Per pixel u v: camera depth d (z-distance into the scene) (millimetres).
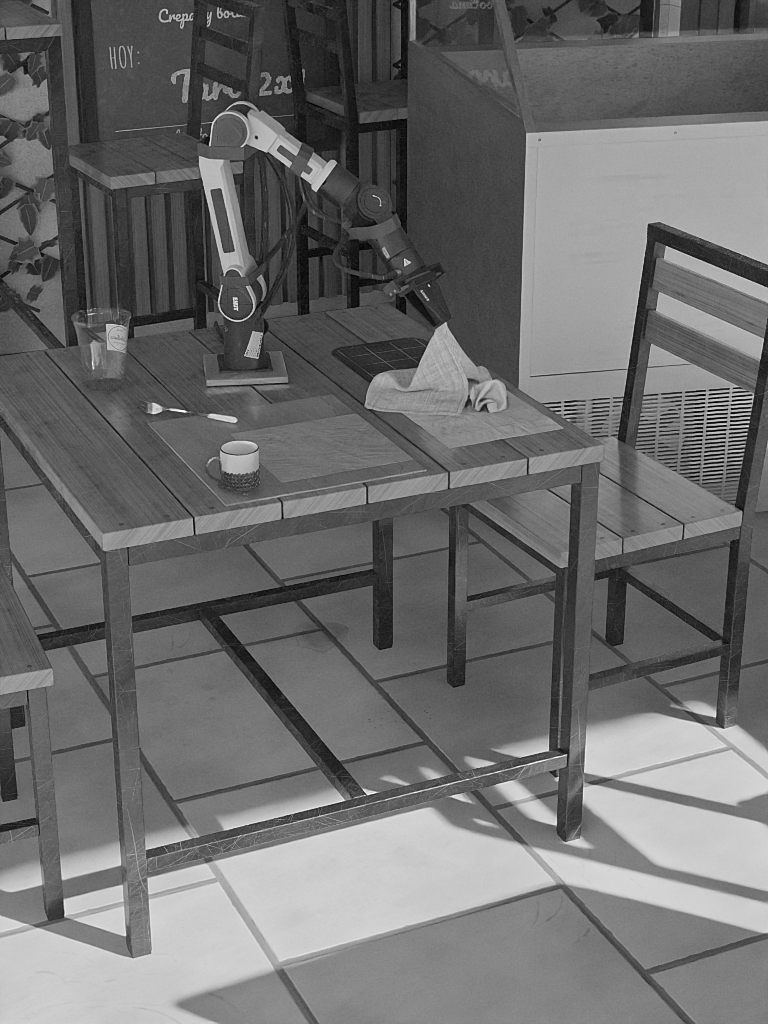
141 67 5265
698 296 3391
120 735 2705
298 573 4116
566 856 3117
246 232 4595
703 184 3988
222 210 3044
